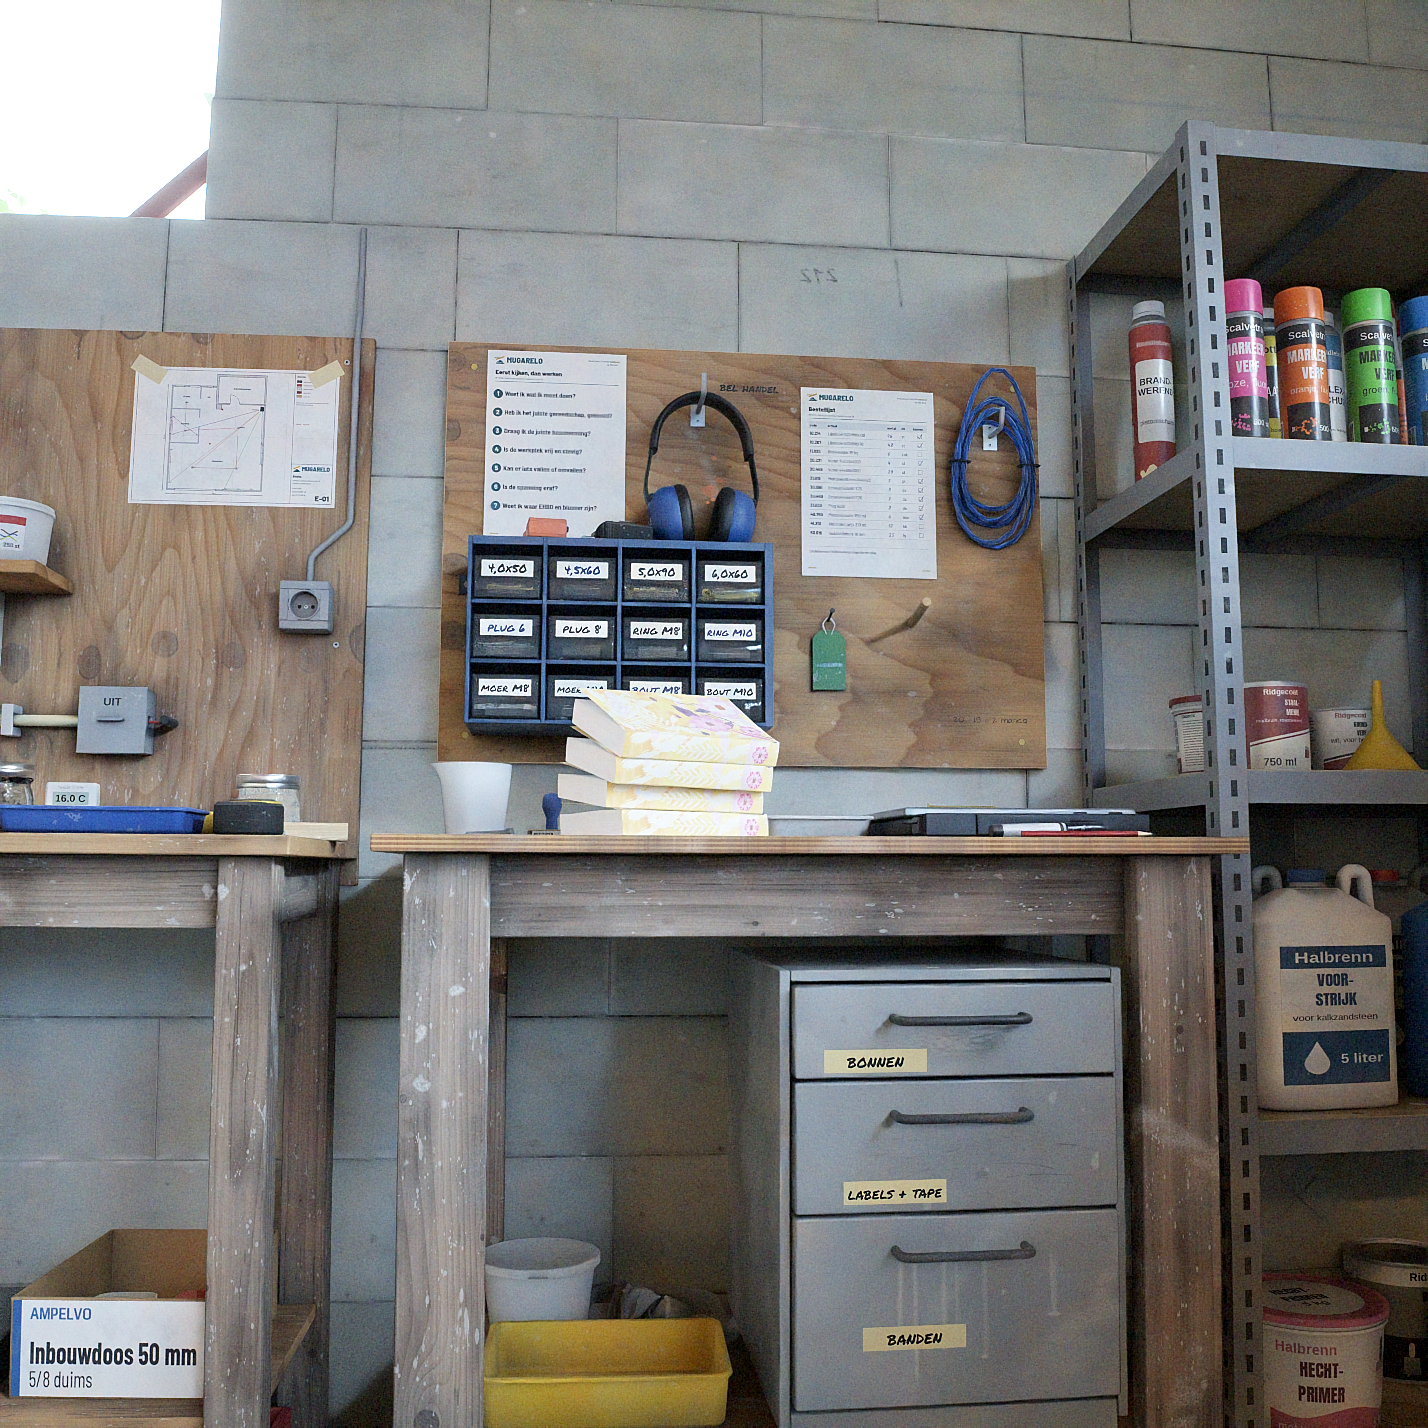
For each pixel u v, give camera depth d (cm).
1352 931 172.1
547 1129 197.9
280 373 204.1
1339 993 170.8
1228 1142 162.5
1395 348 208.7
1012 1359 142.5
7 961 192.4
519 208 212.9
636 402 209.6
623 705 153.5
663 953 202.5
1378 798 169.4
